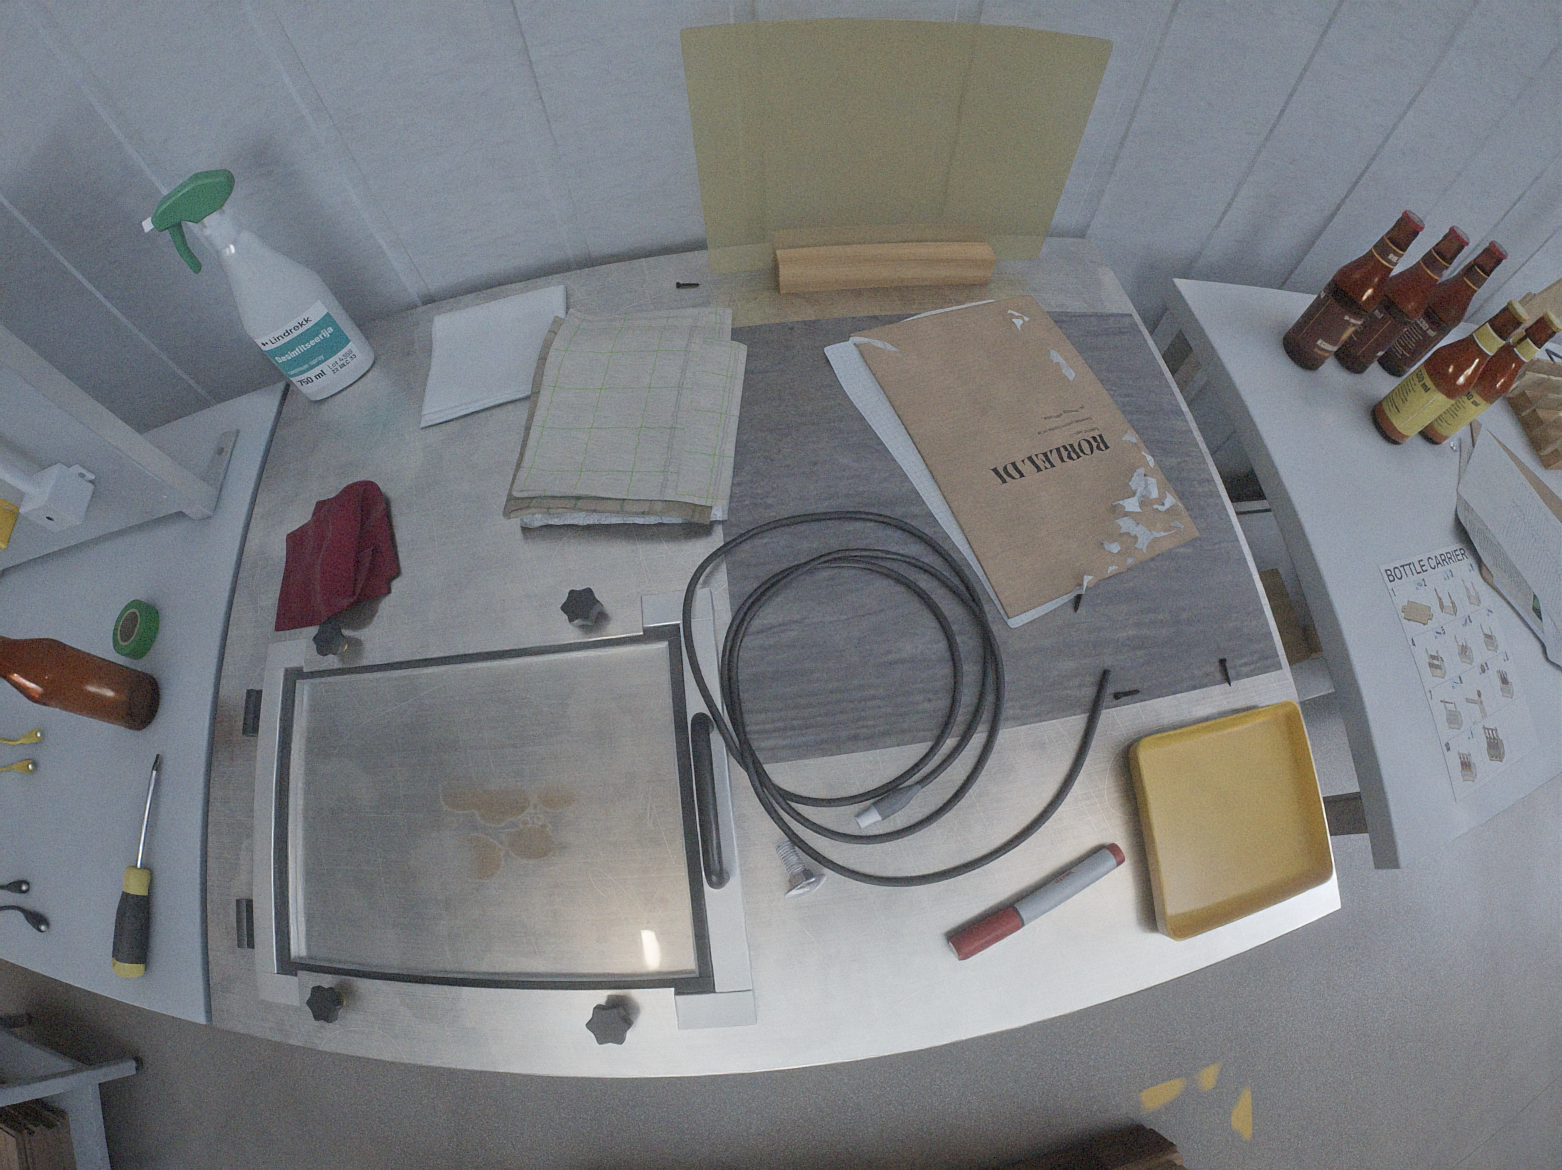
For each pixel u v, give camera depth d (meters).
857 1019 0.350
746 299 0.569
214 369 0.623
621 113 0.464
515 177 0.507
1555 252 0.487
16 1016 0.862
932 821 0.390
